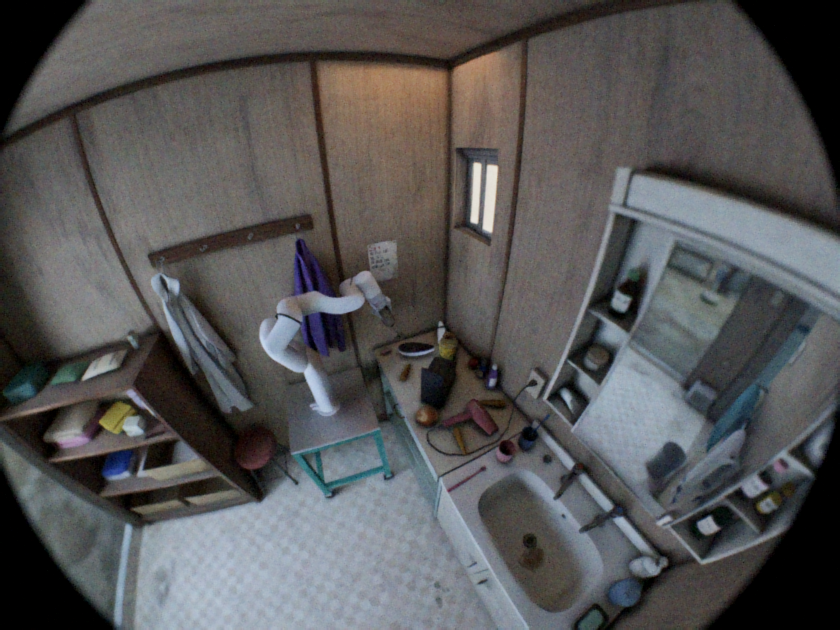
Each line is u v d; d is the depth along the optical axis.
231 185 0.847
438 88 0.969
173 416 0.876
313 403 1.246
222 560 1.002
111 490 0.842
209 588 0.848
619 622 0.369
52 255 0.583
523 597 0.515
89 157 0.538
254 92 0.721
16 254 0.483
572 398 0.741
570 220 0.688
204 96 0.651
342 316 1.351
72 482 0.688
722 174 0.304
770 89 0.169
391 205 1.168
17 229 0.457
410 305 1.504
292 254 1.087
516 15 0.490
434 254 1.400
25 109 0.273
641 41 0.331
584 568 0.604
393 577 1.037
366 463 1.643
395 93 0.920
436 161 1.144
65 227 0.580
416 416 1.104
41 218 0.509
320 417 1.213
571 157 0.618
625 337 0.594
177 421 0.892
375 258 1.267
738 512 0.246
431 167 1.150
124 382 0.689
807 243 0.153
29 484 0.877
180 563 0.918
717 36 0.202
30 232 0.497
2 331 0.516
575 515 0.705
